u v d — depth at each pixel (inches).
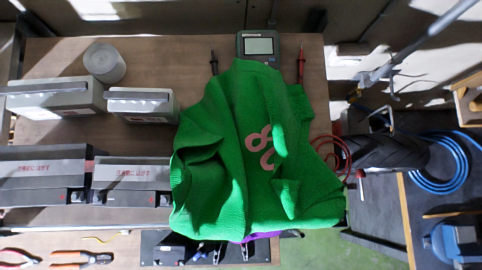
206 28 25.96
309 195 20.82
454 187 50.43
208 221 19.68
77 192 17.65
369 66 34.64
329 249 79.96
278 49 22.18
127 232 48.21
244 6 23.08
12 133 51.85
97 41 23.62
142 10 23.25
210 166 19.81
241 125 21.04
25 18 23.15
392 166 38.41
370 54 31.63
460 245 45.18
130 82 22.93
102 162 17.48
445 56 32.56
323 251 79.84
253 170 21.44
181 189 17.34
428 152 40.35
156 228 20.71
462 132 52.27
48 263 47.52
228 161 20.14
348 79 38.43
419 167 40.50
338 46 28.69
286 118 20.45
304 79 23.13
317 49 23.67
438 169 51.30
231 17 24.46
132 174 17.26
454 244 45.57
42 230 20.61
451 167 51.40
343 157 38.99
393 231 57.58
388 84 40.58
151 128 22.19
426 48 30.62
